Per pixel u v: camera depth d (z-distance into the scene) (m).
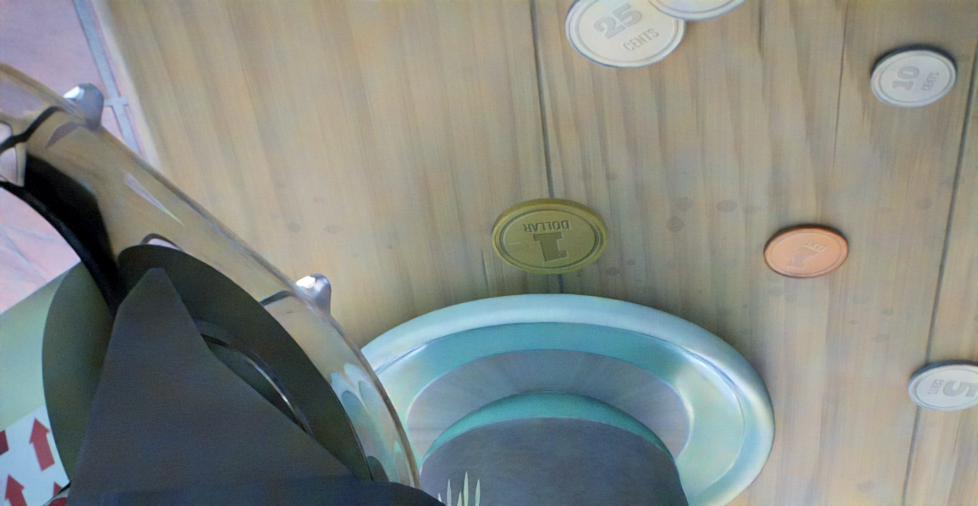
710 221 0.489
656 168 0.472
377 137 0.464
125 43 0.439
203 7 0.429
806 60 0.441
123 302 0.212
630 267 0.504
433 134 0.463
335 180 0.477
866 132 0.460
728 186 0.477
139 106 0.457
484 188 0.479
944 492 0.595
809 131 0.460
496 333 0.516
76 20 1.513
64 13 1.507
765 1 0.426
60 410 0.221
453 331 0.508
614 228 0.491
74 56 1.546
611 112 0.456
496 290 0.513
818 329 0.526
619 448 0.515
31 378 0.222
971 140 0.462
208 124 0.461
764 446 0.552
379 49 0.439
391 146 0.467
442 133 0.463
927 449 0.575
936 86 0.445
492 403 0.529
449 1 0.427
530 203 0.482
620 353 0.523
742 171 0.473
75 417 0.223
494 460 0.510
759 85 0.448
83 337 0.230
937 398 0.550
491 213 0.487
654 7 0.422
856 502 0.601
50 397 0.221
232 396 0.176
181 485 0.155
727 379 0.530
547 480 0.503
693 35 0.434
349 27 0.434
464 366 0.530
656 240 0.495
